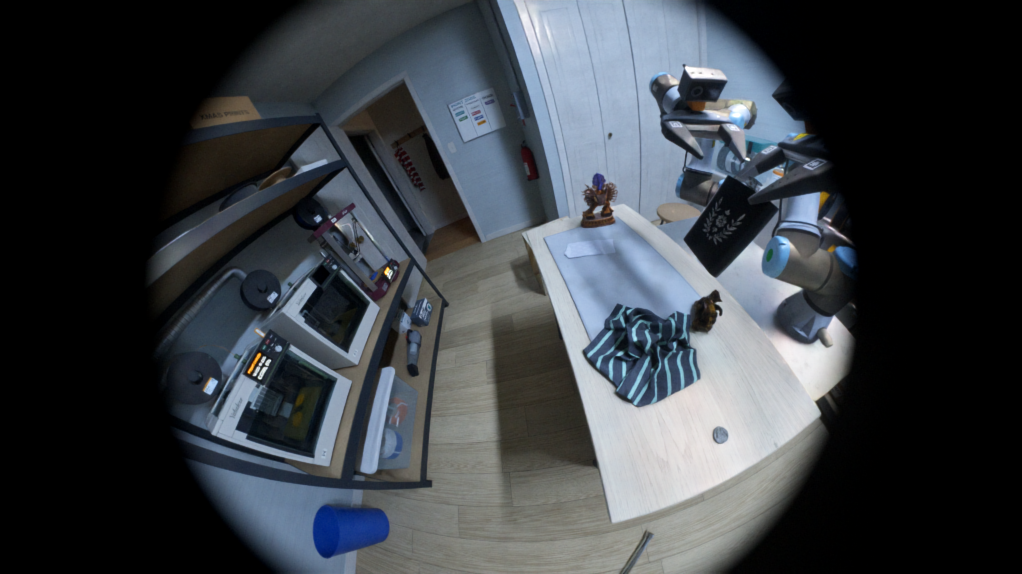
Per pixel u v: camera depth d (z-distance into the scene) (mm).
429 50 1051
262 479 427
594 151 1282
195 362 281
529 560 504
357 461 696
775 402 159
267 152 617
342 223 1342
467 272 2208
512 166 1928
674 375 277
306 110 1066
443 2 702
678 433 222
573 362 383
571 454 811
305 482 355
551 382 1114
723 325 290
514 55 837
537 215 2357
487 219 2353
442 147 1717
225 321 527
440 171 2743
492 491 788
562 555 488
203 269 410
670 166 1312
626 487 204
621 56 762
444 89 1328
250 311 671
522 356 1300
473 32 979
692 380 258
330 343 737
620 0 482
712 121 176
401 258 2119
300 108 998
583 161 1341
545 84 936
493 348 1422
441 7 751
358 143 2857
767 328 254
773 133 495
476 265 2242
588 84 934
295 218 810
